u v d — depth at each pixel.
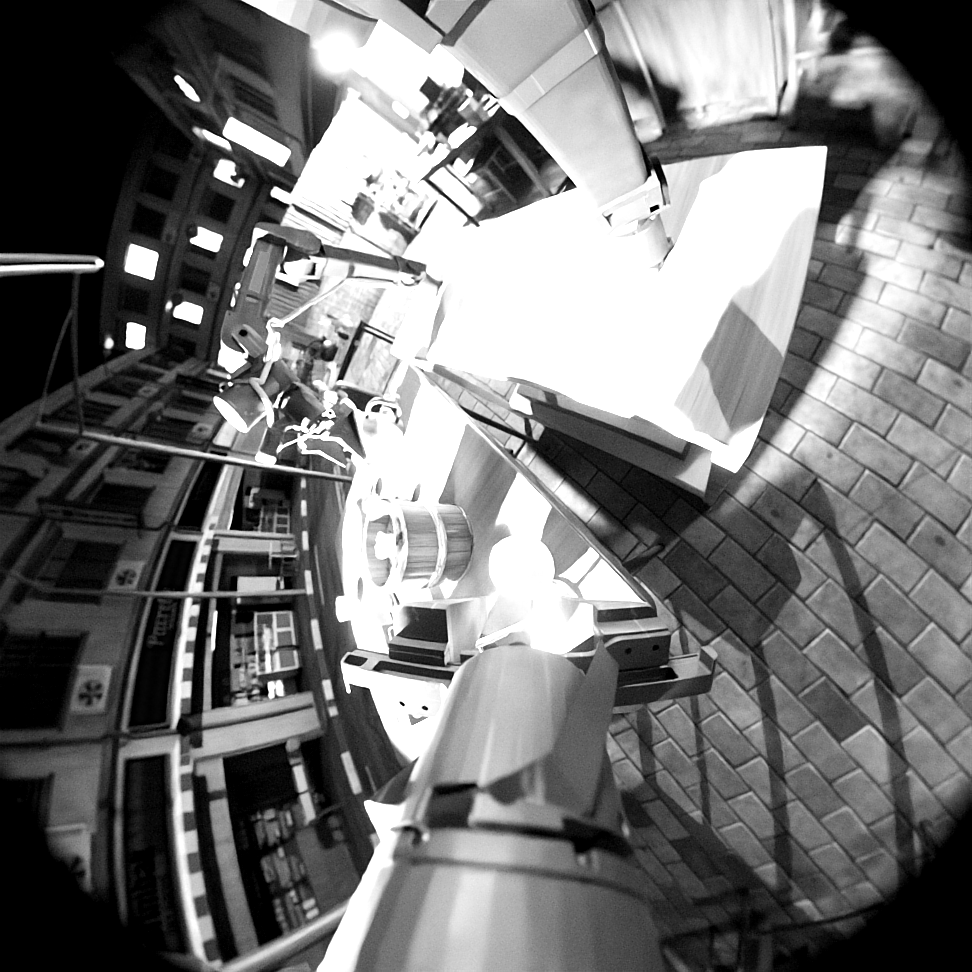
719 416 0.185
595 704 0.055
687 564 0.727
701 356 0.198
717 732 0.525
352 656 0.105
